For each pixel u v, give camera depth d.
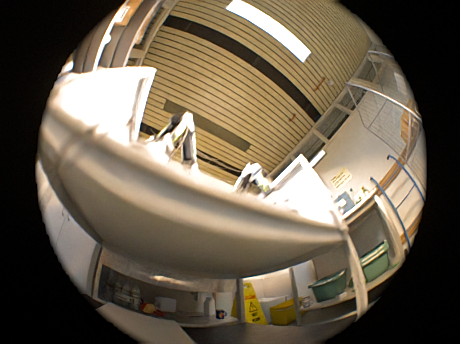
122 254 0.505
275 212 0.196
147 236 0.273
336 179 1.391
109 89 0.292
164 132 0.411
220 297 1.146
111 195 0.096
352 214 0.683
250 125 2.107
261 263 0.527
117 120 0.457
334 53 1.157
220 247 0.302
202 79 1.598
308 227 0.237
